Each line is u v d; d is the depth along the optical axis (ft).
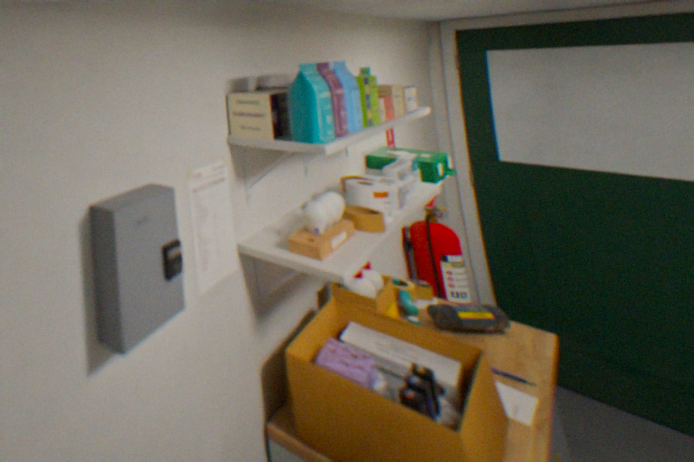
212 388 3.852
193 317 3.758
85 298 2.932
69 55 2.958
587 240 9.327
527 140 9.731
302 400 4.101
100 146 3.122
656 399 9.091
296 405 4.131
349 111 4.487
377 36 8.084
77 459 2.811
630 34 8.954
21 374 2.562
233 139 4.331
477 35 10.063
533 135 9.681
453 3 6.694
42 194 2.728
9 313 2.522
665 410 9.052
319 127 3.890
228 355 4.068
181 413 3.540
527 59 9.692
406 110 5.689
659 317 8.958
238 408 4.092
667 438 8.836
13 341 2.534
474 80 10.104
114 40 3.297
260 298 4.537
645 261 8.981
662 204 8.848
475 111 10.111
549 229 9.587
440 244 7.616
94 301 2.987
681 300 8.816
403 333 4.720
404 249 8.037
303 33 5.896
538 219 9.660
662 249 8.872
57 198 2.812
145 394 3.275
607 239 9.194
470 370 4.443
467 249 10.311
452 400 4.211
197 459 3.625
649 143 8.917
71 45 2.976
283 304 4.888
